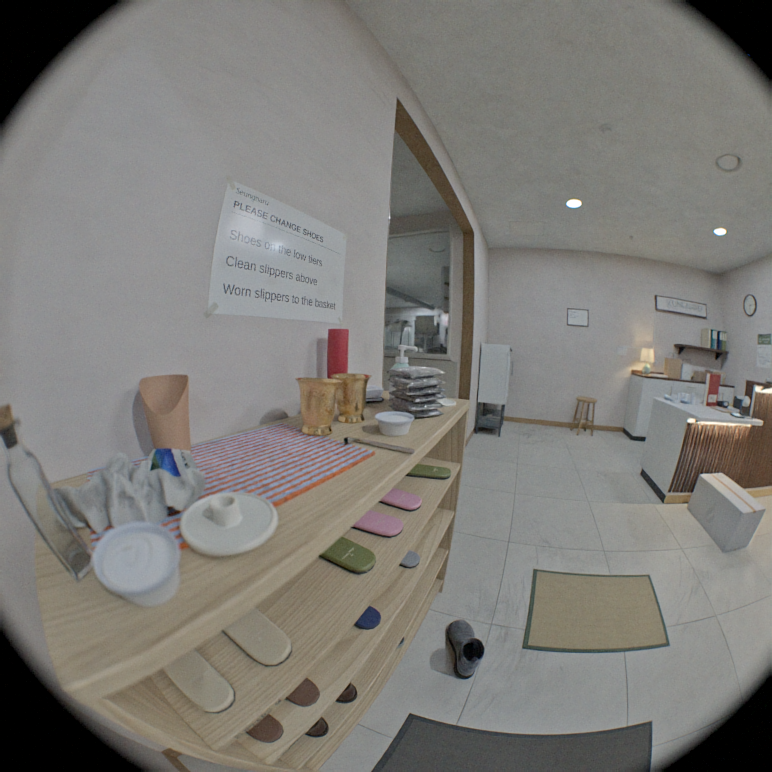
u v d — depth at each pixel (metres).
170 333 0.323
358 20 0.412
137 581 0.081
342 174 0.639
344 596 0.329
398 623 0.569
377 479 0.329
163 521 0.169
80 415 0.187
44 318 0.124
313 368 0.656
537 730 0.223
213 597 0.115
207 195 0.323
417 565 0.622
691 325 2.429
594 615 0.650
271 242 0.482
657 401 1.715
